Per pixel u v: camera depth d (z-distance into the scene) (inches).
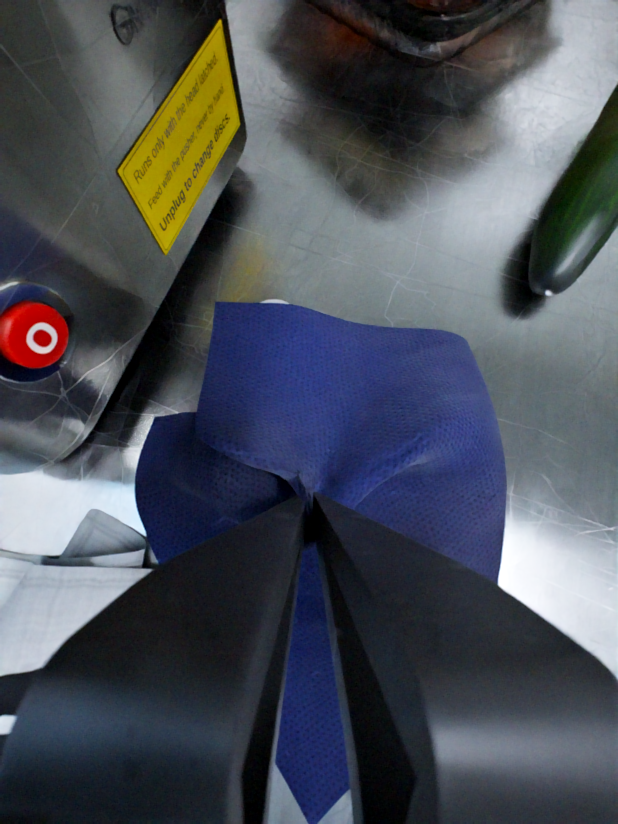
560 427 6.47
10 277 3.88
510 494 6.12
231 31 10.69
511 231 7.94
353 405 5.14
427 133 9.03
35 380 4.48
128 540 6.03
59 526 6.20
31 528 6.20
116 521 6.15
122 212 5.11
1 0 3.09
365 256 7.85
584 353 6.93
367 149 8.91
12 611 4.88
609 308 7.23
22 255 3.93
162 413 6.81
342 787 4.89
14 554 6.03
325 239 8.04
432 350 6.07
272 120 9.37
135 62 4.56
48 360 4.44
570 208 6.53
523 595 5.62
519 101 9.29
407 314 7.34
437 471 5.02
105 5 3.96
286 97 9.65
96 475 6.47
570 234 6.46
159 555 5.82
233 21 10.85
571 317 7.19
